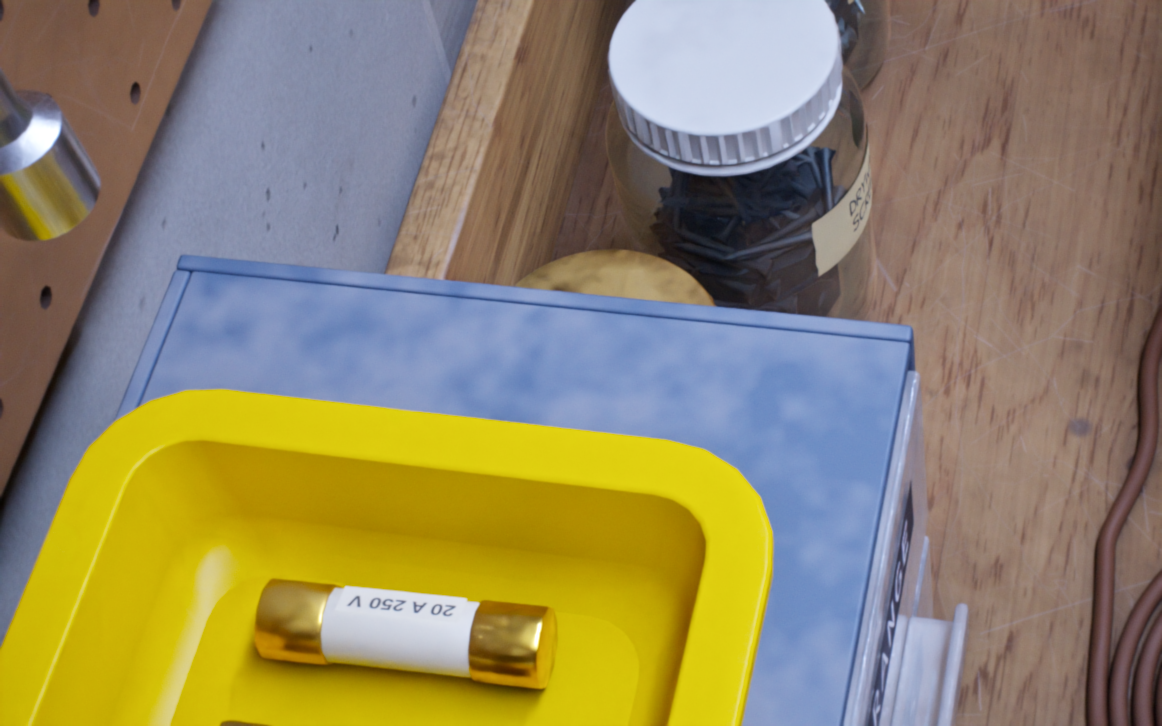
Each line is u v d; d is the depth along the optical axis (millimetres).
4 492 467
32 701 373
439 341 437
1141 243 731
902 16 803
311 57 604
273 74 580
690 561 381
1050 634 656
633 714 382
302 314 447
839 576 395
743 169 642
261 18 569
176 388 441
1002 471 690
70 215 340
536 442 387
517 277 726
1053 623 658
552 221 759
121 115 445
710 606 363
